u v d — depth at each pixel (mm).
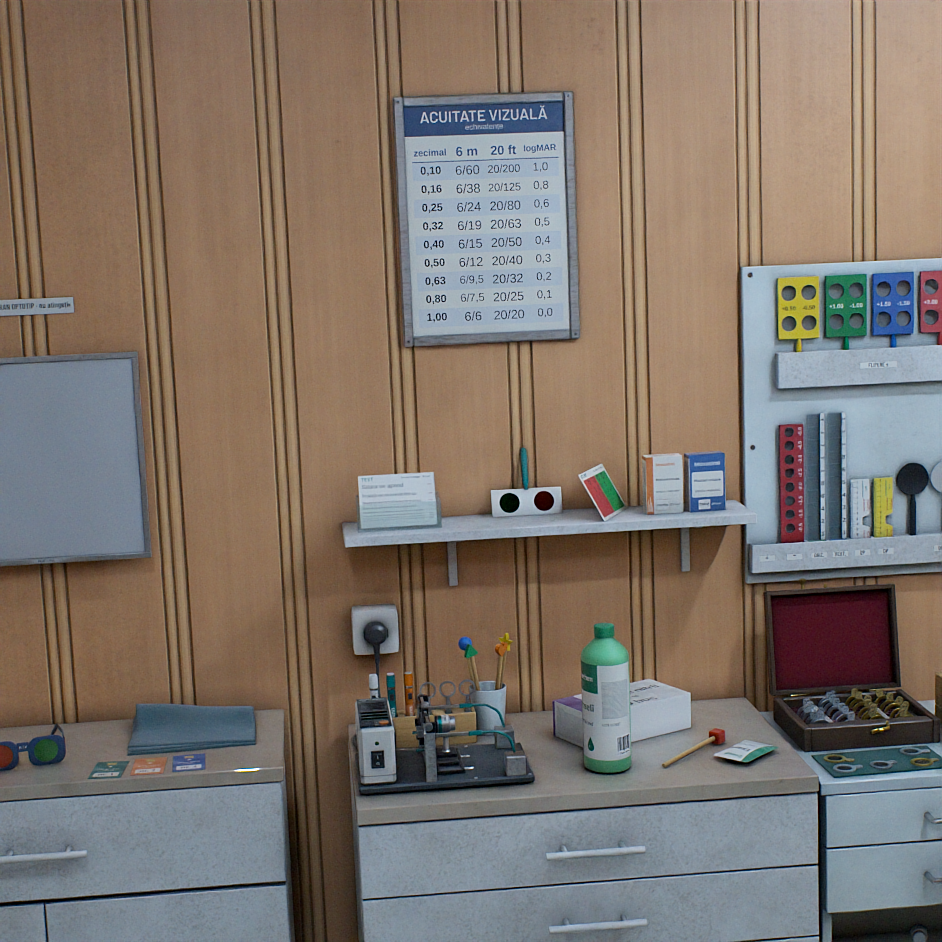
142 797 2825
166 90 3007
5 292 3030
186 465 3109
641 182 3118
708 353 3178
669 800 2797
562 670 3241
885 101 3141
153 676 3162
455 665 3218
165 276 3057
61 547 3061
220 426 3105
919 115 3152
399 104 3041
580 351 3153
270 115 3032
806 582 3265
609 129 3097
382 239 3085
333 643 3187
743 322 3163
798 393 3193
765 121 3124
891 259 3187
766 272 3152
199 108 3017
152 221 3039
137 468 3054
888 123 3148
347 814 3240
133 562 3126
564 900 2806
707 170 3127
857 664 3216
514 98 3060
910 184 3170
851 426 3213
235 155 3036
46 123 2994
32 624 3124
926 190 3174
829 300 3162
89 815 2820
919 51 3134
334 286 3088
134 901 2850
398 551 3177
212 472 3116
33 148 3001
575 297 3126
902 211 3176
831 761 2929
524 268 3113
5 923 2833
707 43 3092
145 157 3023
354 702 3209
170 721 3059
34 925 2838
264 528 3141
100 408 3031
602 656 2833
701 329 3170
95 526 3062
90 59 2986
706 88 3104
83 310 3049
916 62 3137
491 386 3145
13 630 3122
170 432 3097
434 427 3146
